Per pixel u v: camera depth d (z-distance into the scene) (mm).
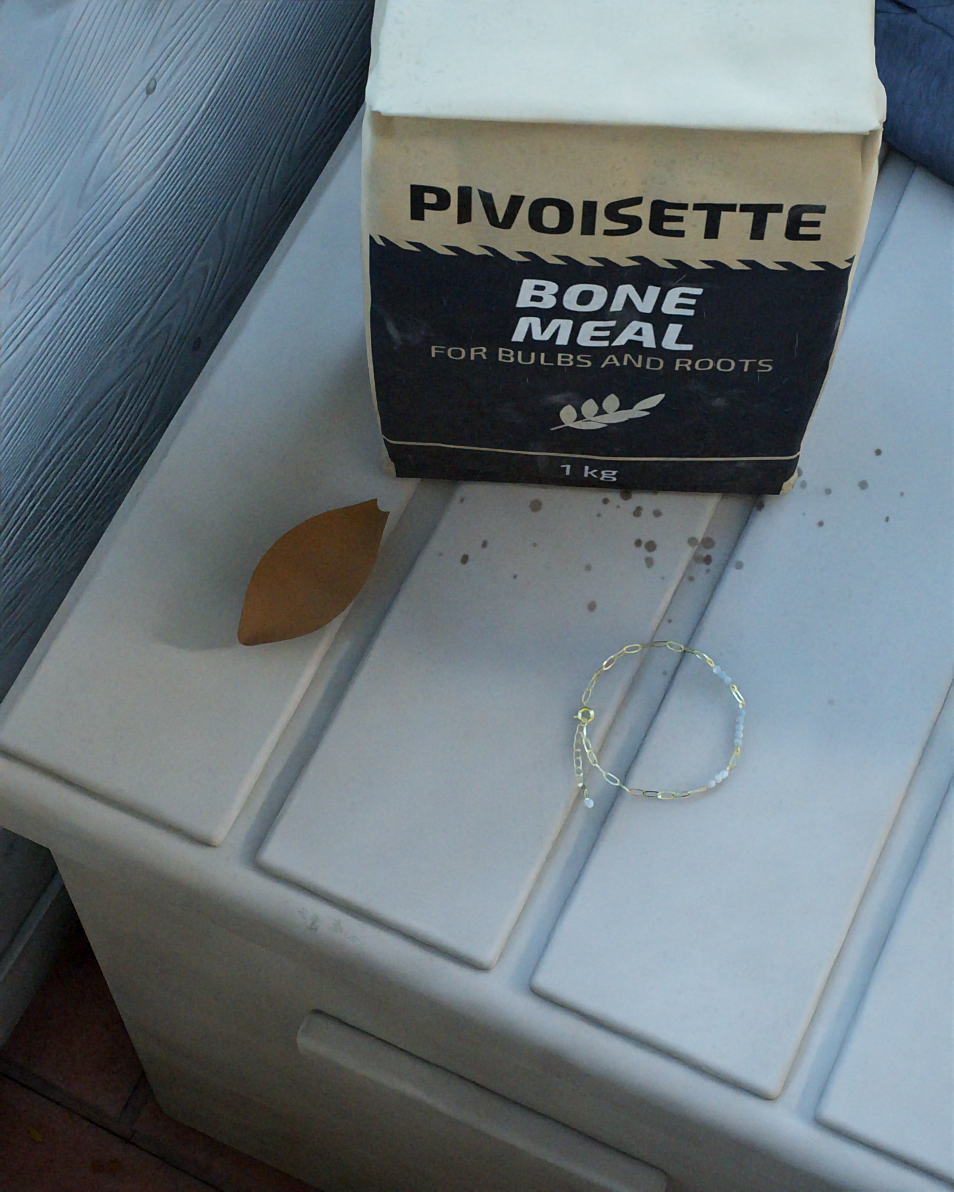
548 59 742
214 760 894
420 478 949
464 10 752
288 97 1163
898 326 977
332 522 924
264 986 1012
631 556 932
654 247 787
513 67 740
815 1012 861
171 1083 1272
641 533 936
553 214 774
